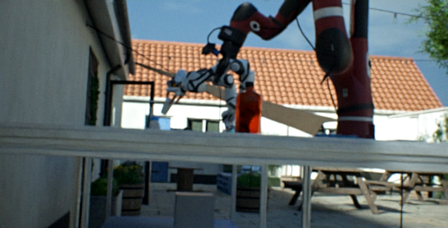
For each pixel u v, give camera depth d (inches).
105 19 243.50
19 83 127.85
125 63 363.41
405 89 817.80
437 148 61.05
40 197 161.29
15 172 128.70
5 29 113.24
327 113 758.45
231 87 219.42
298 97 767.86
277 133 748.28
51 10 162.49
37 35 144.79
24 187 139.17
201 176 731.89
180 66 799.43
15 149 57.11
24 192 139.49
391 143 60.75
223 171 719.68
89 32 261.77
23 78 131.58
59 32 178.37
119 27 293.56
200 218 192.85
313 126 661.17
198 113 737.60
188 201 192.88
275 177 743.44
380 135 765.13
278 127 749.02
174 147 58.69
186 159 58.72
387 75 845.70
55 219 191.00
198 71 194.55
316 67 840.54
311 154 60.05
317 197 566.31
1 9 109.48
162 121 735.54
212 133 58.94
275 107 594.76
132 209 326.91
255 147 59.17
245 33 94.41
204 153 59.30
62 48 186.03
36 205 155.95
